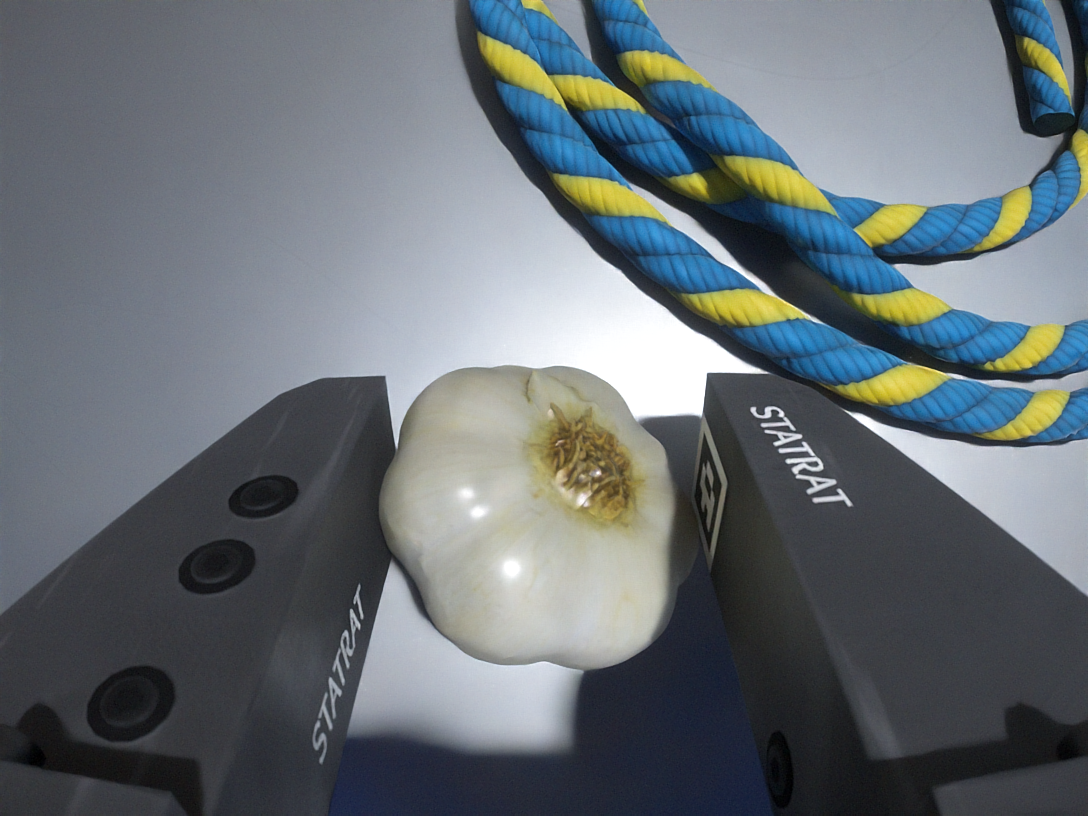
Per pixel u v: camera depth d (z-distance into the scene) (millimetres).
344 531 79
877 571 63
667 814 113
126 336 130
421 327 130
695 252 123
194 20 146
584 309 131
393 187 136
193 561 64
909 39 147
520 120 127
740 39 145
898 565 63
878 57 145
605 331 131
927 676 51
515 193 136
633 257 126
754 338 122
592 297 132
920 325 119
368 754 115
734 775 115
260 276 132
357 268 133
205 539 68
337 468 80
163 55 143
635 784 114
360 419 90
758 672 74
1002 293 134
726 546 90
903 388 117
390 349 129
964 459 127
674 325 131
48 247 134
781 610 67
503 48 125
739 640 82
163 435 126
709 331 131
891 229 124
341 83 141
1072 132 143
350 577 80
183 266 133
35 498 123
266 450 84
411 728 116
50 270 132
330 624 72
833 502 73
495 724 116
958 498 73
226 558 65
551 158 126
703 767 115
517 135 139
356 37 144
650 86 125
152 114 140
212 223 134
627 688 118
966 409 118
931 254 129
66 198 136
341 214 135
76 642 54
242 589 62
